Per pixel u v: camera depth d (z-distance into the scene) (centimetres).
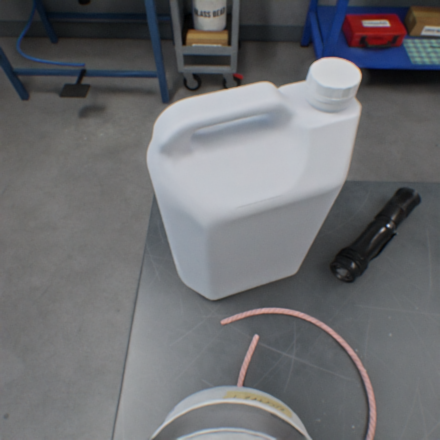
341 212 36.3
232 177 18.5
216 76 186.5
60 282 122.8
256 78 185.5
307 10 188.2
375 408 26.6
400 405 26.7
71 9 192.4
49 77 186.4
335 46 163.6
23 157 155.1
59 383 105.2
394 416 26.3
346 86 17.3
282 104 17.4
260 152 18.8
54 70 161.6
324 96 17.8
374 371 28.0
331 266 31.7
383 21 162.5
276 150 18.9
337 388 27.3
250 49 200.1
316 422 26.1
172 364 28.3
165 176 18.2
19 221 136.7
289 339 29.3
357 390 27.2
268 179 18.8
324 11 180.9
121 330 113.7
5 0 189.4
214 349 28.9
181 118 16.6
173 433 11.0
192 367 28.2
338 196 37.4
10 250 129.8
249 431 10.3
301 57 195.8
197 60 194.4
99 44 203.2
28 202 141.7
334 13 138.0
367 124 166.2
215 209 18.4
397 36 156.9
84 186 146.1
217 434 10.0
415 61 156.9
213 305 31.0
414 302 31.1
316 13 189.4
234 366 28.2
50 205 140.9
